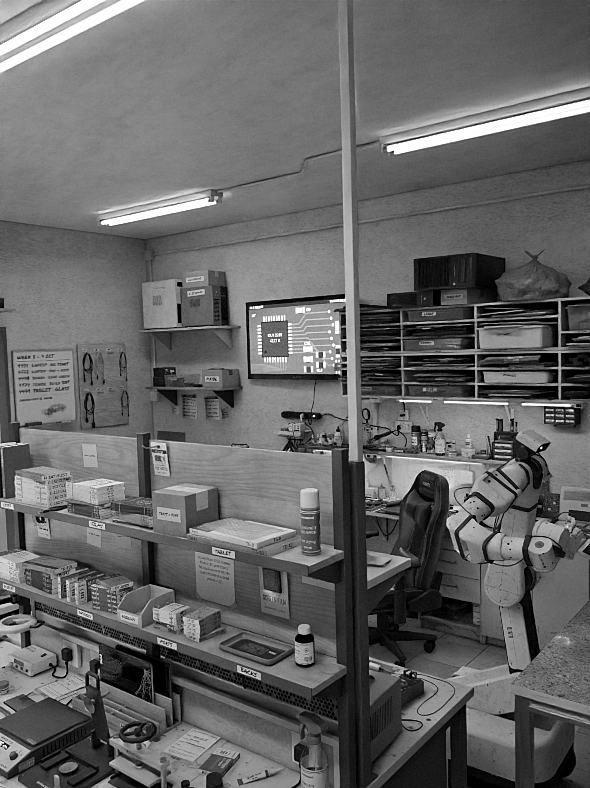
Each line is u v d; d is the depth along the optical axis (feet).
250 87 9.431
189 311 19.794
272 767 6.057
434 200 15.785
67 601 7.098
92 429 20.502
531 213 14.474
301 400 18.545
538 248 14.439
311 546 5.307
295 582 5.841
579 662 7.755
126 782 5.809
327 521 5.588
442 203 15.671
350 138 5.362
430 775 7.021
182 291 19.898
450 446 15.928
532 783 7.378
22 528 8.377
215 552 5.622
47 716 6.676
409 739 6.426
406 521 14.638
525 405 14.847
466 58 8.675
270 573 5.934
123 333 21.308
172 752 6.320
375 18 7.543
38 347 19.074
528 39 8.180
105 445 7.299
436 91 9.782
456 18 7.598
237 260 19.578
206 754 6.281
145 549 6.902
